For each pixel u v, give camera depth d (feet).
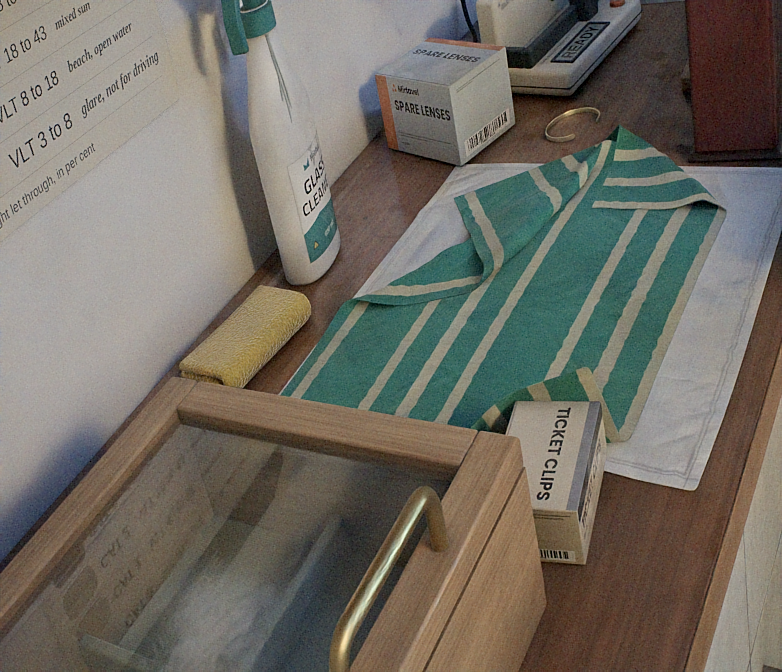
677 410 2.262
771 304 2.458
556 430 2.123
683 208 2.872
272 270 3.275
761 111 2.920
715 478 2.085
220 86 3.123
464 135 3.427
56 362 2.649
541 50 3.713
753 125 2.948
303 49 3.470
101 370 2.784
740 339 2.386
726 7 2.834
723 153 3.015
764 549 2.646
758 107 2.918
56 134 2.596
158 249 2.940
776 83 2.917
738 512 2.047
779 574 2.860
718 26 2.867
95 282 2.745
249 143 3.258
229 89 3.160
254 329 2.865
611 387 2.370
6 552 2.553
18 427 2.560
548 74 3.631
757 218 2.743
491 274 2.881
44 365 2.617
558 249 2.884
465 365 2.589
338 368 2.738
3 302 2.498
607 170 3.152
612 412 2.305
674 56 3.669
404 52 4.035
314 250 3.103
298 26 3.438
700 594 1.879
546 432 2.127
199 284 3.099
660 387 2.332
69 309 2.675
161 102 2.906
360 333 2.838
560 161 3.283
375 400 2.582
